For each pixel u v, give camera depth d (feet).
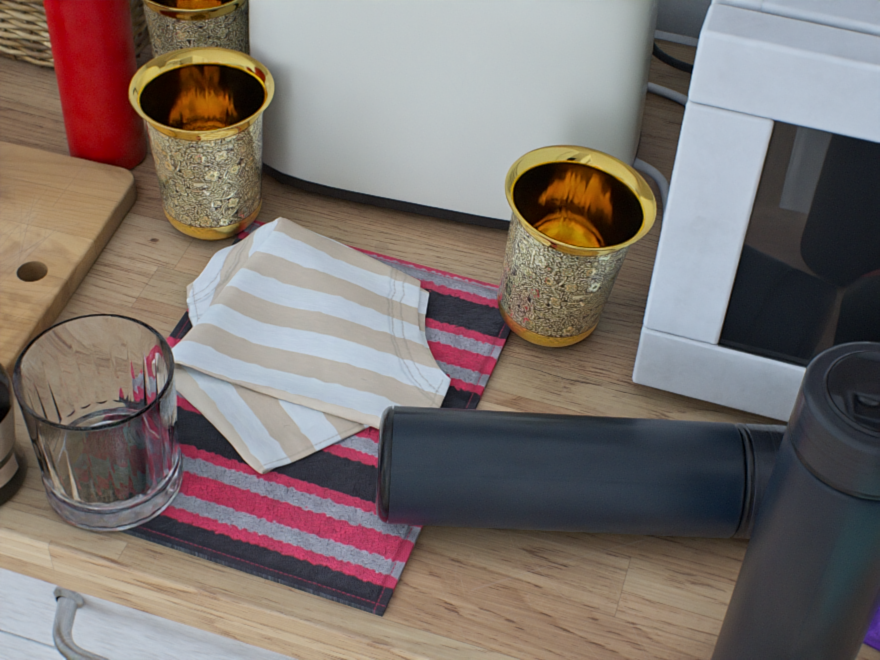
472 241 3.241
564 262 2.763
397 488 2.522
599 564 2.635
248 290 2.979
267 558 2.598
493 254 3.213
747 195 2.489
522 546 2.656
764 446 2.574
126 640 3.034
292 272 3.023
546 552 2.649
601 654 2.501
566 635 2.526
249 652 2.907
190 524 2.644
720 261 2.607
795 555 2.063
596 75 2.933
